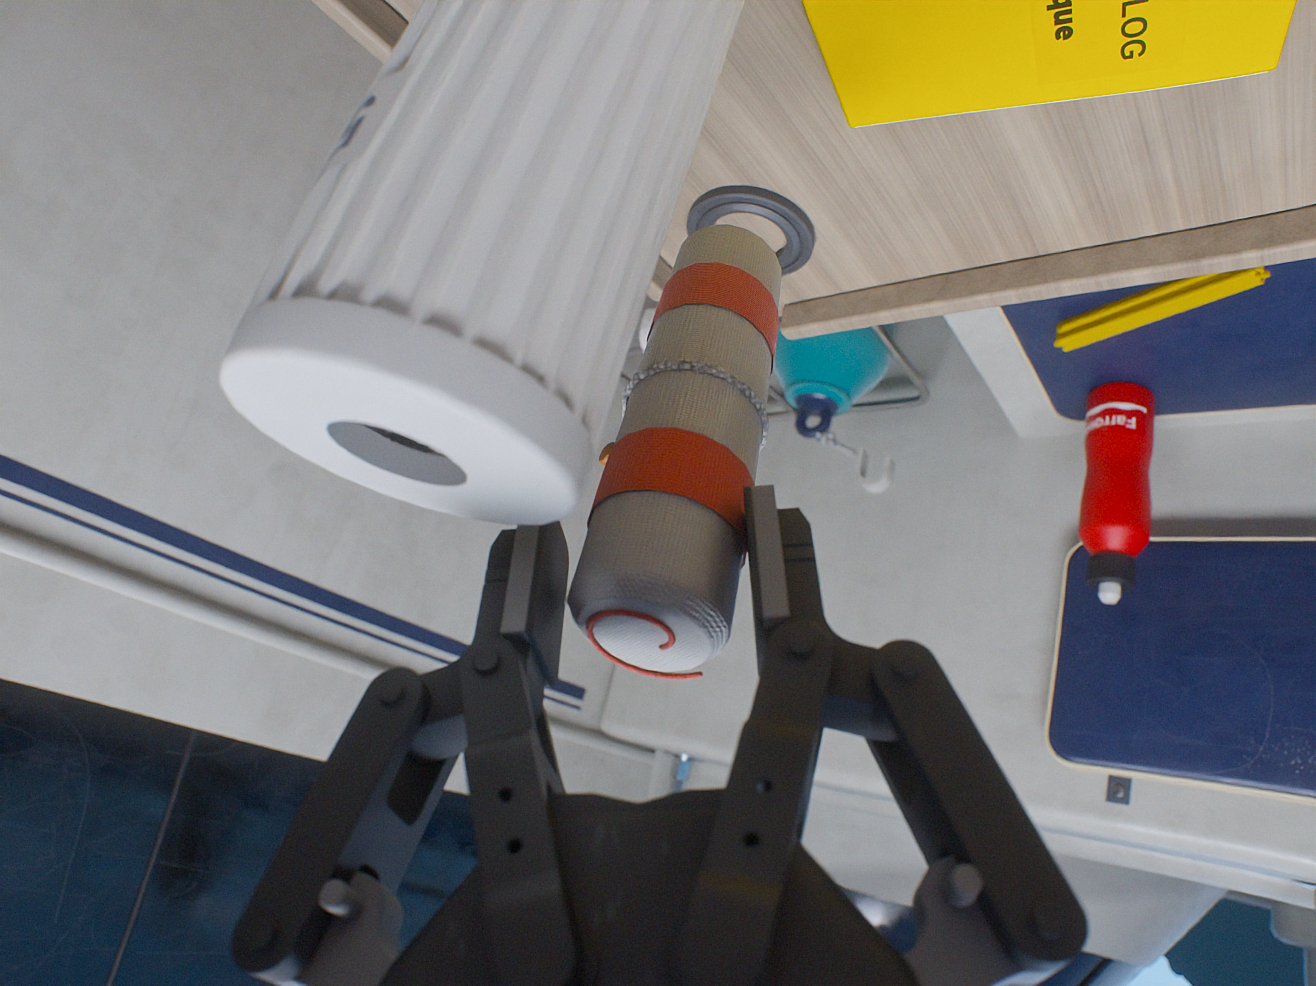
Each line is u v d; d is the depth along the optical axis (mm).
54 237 744
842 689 142
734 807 119
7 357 715
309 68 953
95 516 774
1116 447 779
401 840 144
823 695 136
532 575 164
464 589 1134
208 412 868
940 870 120
